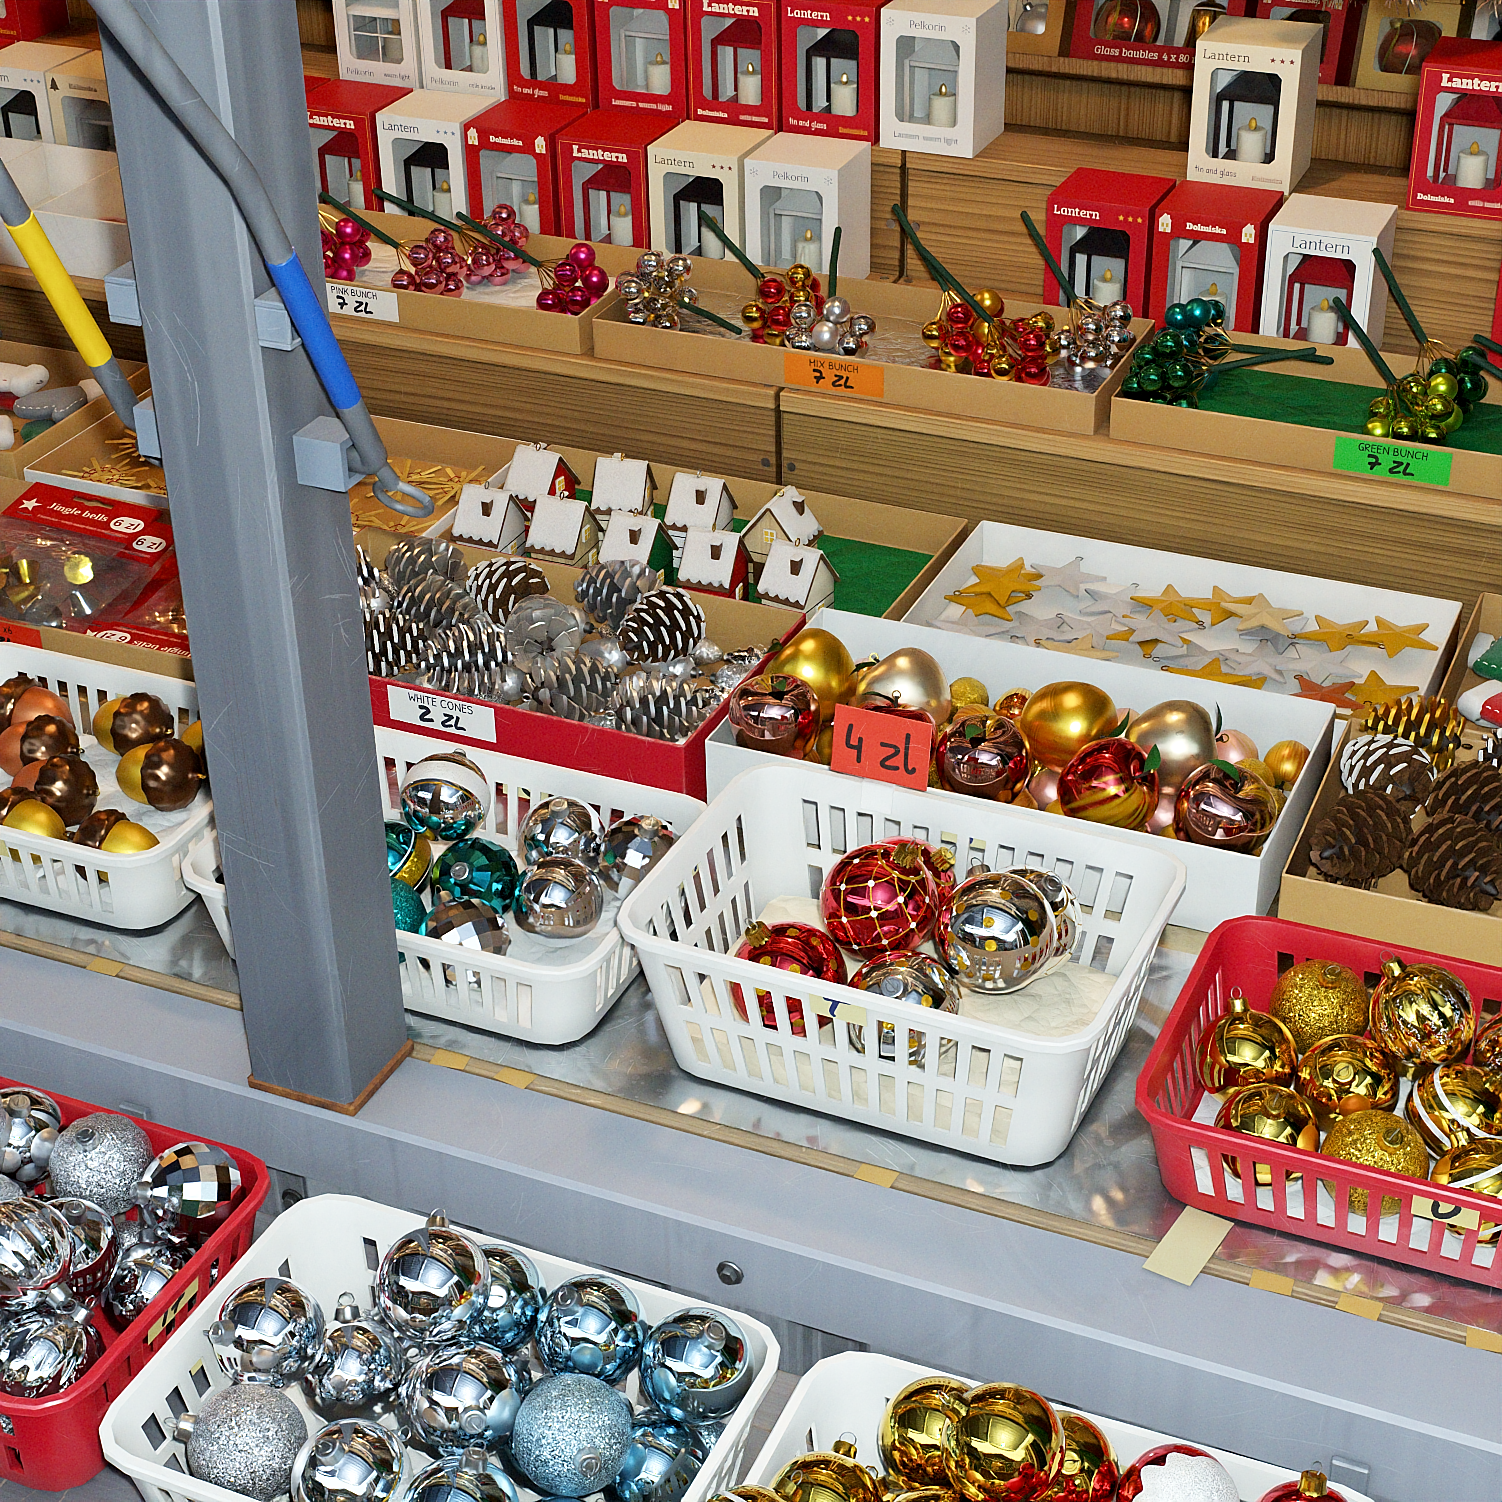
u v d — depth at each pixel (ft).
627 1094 4.316
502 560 5.476
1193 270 6.230
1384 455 5.501
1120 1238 3.998
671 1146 4.206
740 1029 4.212
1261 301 6.104
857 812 4.577
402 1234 3.937
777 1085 4.264
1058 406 5.761
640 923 4.269
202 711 3.968
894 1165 4.149
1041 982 4.401
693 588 5.653
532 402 6.310
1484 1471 3.644
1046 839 4.429
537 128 6.614
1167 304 6.271
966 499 5.944
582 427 6.285
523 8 6.824
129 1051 4.449
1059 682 4.939
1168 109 10.068
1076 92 10.187
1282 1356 3.775
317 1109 4.308
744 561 5.699
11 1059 4.568
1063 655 5.220
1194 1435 3.839
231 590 3.821
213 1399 3.540
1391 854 4.551
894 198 6.547
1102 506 5.809
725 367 6.066
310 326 3.468
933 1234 4.014
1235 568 5.687
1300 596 5.654
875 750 4.506
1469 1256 3.853
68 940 4.730
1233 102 6.246
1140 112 10.120
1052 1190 4.089
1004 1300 3.886
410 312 6.359
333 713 3.971
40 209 6.741
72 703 5.263
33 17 7.448
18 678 5.164
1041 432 5.784
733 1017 4.204
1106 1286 3.907
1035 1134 4.074
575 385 6.234
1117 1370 3.839
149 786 4.898
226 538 3.775
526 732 5.119
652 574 5.472
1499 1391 3.707
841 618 5.397
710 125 6.608
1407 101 9.513
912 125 6.425
